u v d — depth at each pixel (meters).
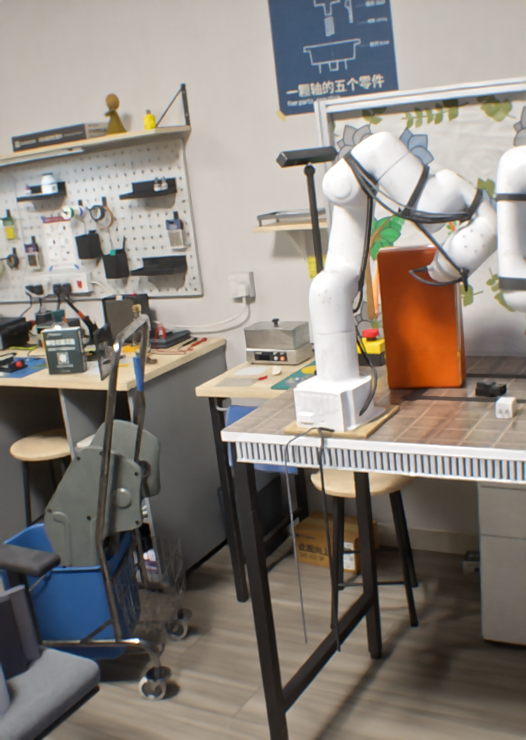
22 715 1.509
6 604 1.607
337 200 1.518
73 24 3.102
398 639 2.448
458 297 1.762
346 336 1.593
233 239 3.021
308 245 2.883
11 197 3.463
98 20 3.043
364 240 1.603
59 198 3.336
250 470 1.724
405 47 2.528
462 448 1.454
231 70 2.839
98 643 2.266
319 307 1.580
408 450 1.479
